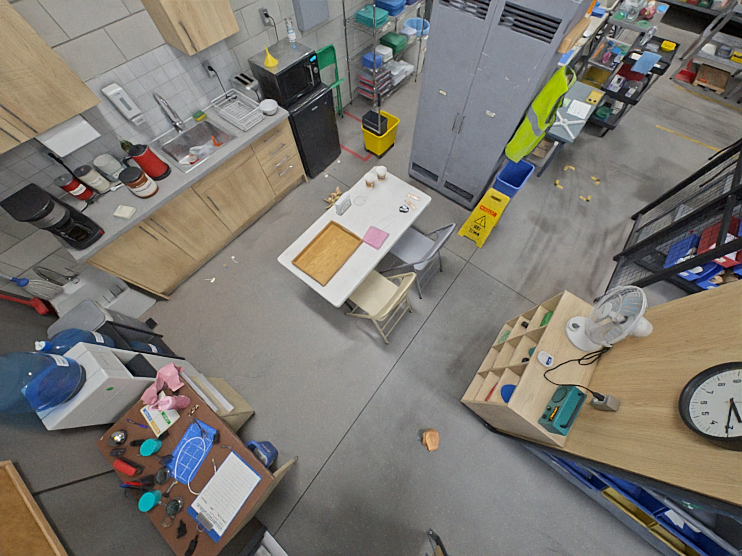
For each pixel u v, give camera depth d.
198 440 1.483
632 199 3.193
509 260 2.824
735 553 0.982
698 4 4.595
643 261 2.722
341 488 1.993
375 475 2.029
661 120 3.808
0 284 1.985
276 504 1.949
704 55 3.863
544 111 1.955
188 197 2.163
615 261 2.834
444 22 1.862
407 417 2.196
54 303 2.239
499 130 2.171
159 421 1.519
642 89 3.288
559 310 1.631
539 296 2.657
